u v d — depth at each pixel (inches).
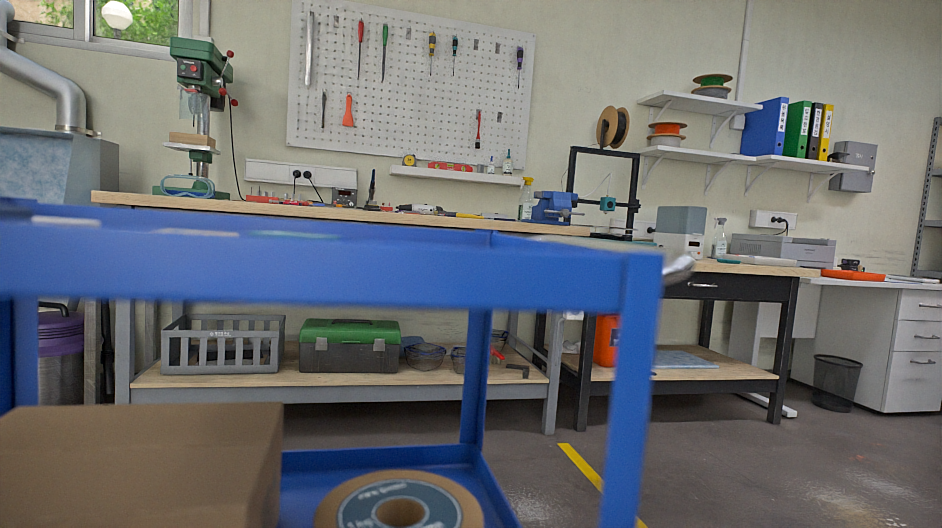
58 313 73.12
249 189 90.29
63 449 19.32
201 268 11.69
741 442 84.73
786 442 86.13
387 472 26.35
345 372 76.61
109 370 78.36
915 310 101.09
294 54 88.97
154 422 22.19
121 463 18.61
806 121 106.01
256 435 21.66
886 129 124.41
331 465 30.67
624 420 14.80
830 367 103.88
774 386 93.73
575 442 79.93
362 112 92.82
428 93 95.39
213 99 81.26
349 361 76.46
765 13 112.52
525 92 100.01
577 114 104.11
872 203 125.81
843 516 63.80
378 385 74.48
